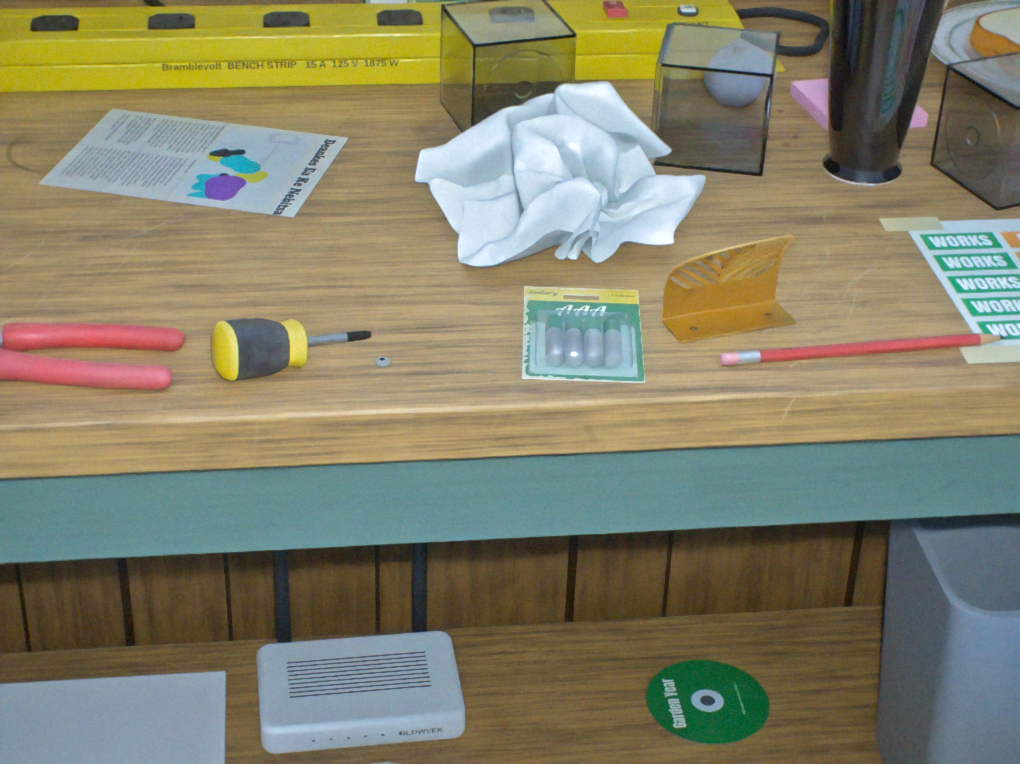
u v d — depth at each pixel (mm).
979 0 1575
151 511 1082
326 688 1730
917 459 1130
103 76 1356
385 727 1699
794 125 1348
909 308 1127
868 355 1079
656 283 1144
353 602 1906
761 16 1525
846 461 1124
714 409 1042
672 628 1872
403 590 1906
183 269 1141
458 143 1203
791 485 1129
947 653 1488
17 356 1023
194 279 1131
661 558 1924
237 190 1232
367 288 1128
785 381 1053
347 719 1695
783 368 1065
